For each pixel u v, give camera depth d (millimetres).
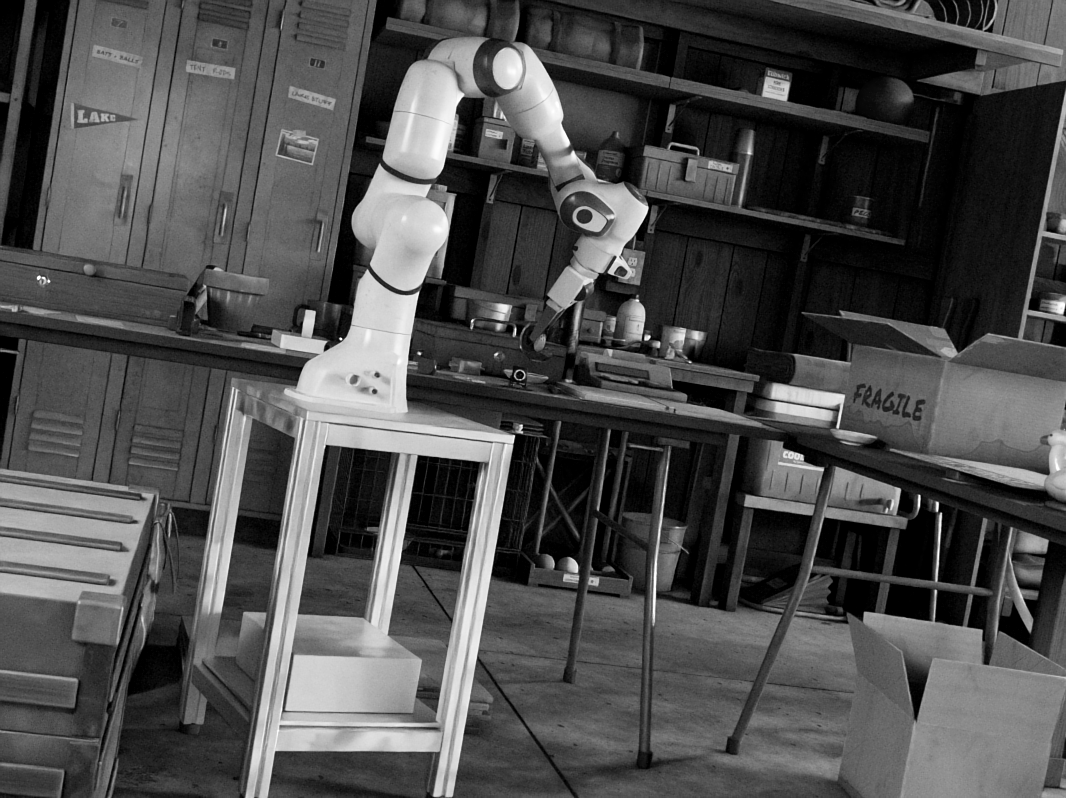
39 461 4688
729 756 3334
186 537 4748
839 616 5249
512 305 5047
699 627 4717
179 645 3381
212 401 4787
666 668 4079
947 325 5660
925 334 3395
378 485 5490
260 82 4723
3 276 2974
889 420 3071
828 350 5824
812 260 5785
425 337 3362
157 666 3270
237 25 4682
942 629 3319
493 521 2659
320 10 4740
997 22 5745
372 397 2678
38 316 2728
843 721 3828
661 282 5648
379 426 2533
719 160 5297
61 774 1649
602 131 5535
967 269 5609
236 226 4750
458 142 5211
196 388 4771
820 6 4996
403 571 4801
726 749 3359
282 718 2557
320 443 2487
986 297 5448
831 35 5531
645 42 5545
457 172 5394
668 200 5243
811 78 5702
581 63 5073
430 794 2688
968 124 5728
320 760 2835
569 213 2978
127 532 2068
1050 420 2973
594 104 5518
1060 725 3530
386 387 2684
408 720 2671
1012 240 5336
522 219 5509
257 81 4721
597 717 3468
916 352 2981
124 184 4660
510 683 3639
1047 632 3520
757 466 5051
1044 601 3551
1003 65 5539
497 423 3720
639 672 3980
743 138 5443
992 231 5478
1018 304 5235
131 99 4642
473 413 3704
